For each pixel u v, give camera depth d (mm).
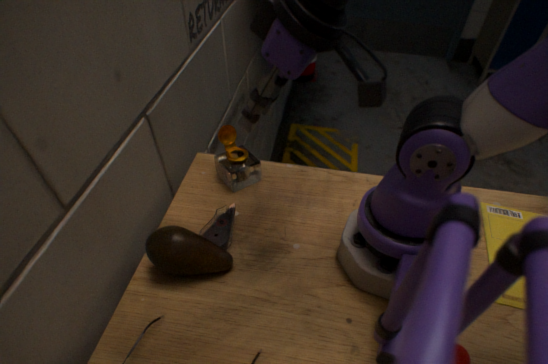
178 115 592
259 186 597
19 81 281
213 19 698
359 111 2451
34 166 312
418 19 2894
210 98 741
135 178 480
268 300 455
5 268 291
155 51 488
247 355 406
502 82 277
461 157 315
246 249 507
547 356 117
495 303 473
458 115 317
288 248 513
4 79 268
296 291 466
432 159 323
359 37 3057
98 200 404
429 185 345
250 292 461
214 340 415
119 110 422
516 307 468
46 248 334
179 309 439
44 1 294
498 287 216
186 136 639
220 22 741
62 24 317
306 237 529
